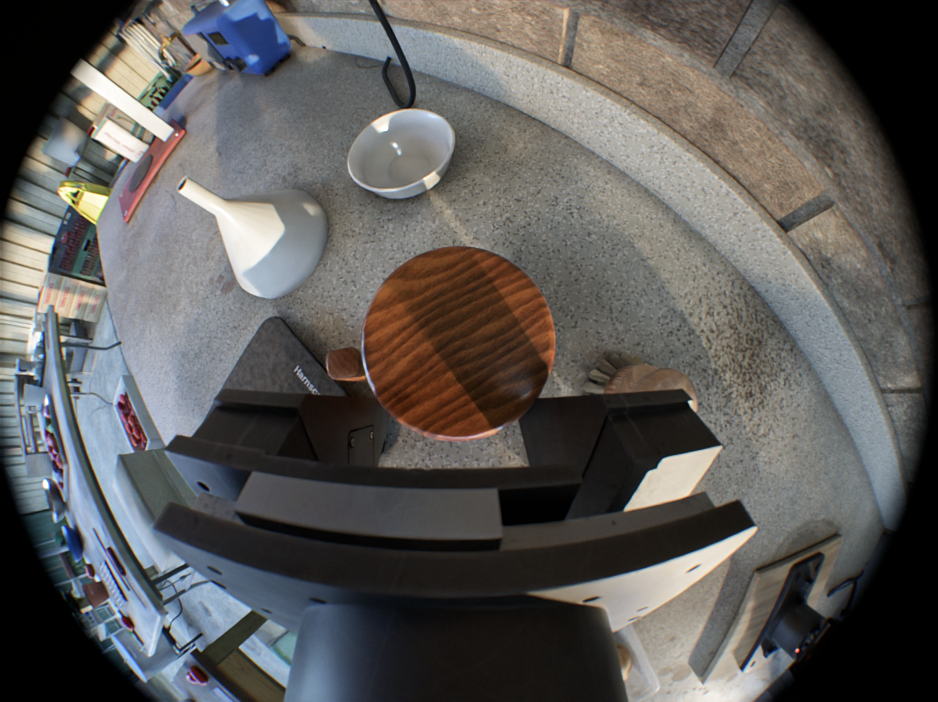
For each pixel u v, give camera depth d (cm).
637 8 10.4
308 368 24.4
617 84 17.9
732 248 21.0
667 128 17.6
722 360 21.9
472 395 12.3
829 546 15.2
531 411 12.6
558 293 24.4
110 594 46.0
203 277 29.5
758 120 11.3
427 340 12.8
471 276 12.8
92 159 105.5
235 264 23.6
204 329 28.6
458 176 26.5
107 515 51.2
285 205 23.6
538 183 25.6
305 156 29.3
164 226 32.3
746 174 15.6
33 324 100.8
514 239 25.3
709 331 22.4
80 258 117.8
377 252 26.6
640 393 6.4
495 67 22.4
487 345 12.5
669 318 23.0
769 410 20.6
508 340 12.4
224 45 24.3
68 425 55.4
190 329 29.0
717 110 13.4
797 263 15.3
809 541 17.2
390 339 13.0
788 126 9.5
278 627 95.0
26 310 94.4
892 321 8.8
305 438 6.1
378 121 23.9
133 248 33.5
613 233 24.3
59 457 51.4
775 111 9.5
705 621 18.5
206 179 31.8
